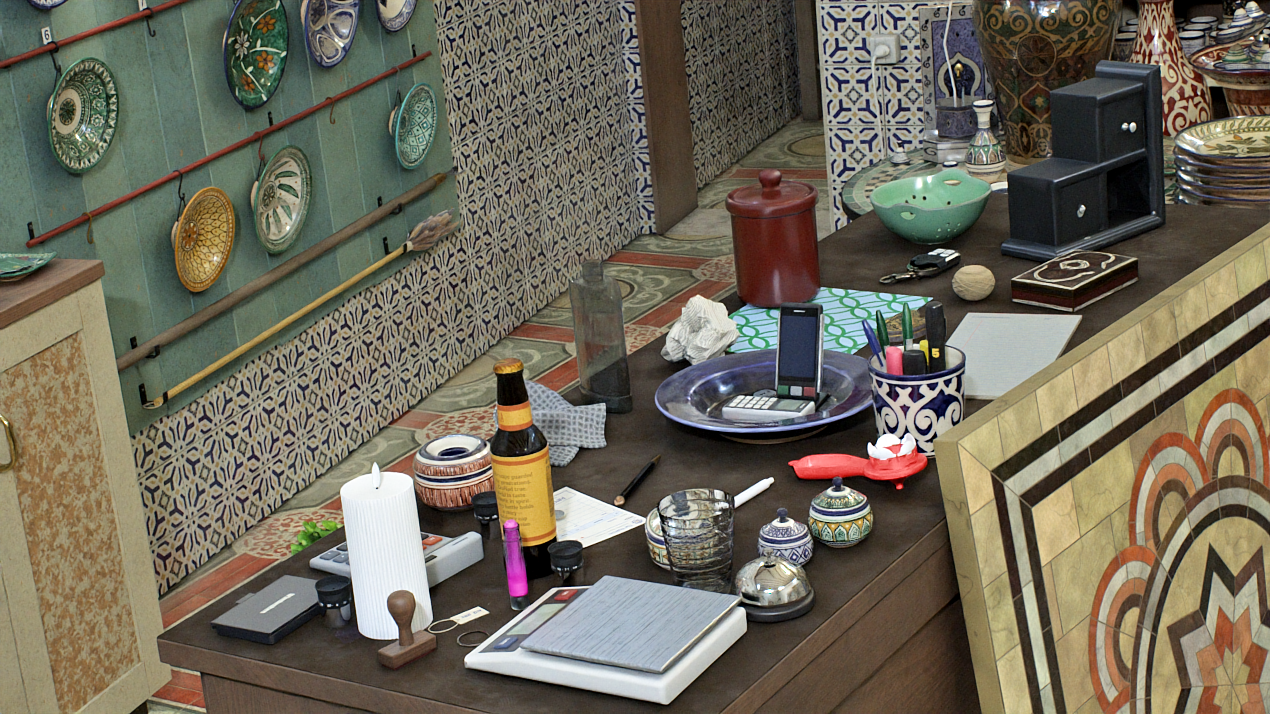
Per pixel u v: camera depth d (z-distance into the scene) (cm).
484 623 233.1
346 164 541.0
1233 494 291.3
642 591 227.0
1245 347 293.6
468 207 602.0
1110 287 310.6
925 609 245.4
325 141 532.1
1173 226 336.8
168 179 472.2
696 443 274.2
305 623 237.4
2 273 395.7
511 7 619.8
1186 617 281.9
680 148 713.3
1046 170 328.7
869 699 238.5
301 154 508.5
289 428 526.7
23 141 435.3
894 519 247.5
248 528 513.2
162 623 426.5
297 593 241.0
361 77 545.8
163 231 476.1
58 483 398.3
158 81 472.7
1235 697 291.6
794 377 277.9
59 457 398.2
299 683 228.3
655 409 286.5
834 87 571.9
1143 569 273.7
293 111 519.3
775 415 273.0
